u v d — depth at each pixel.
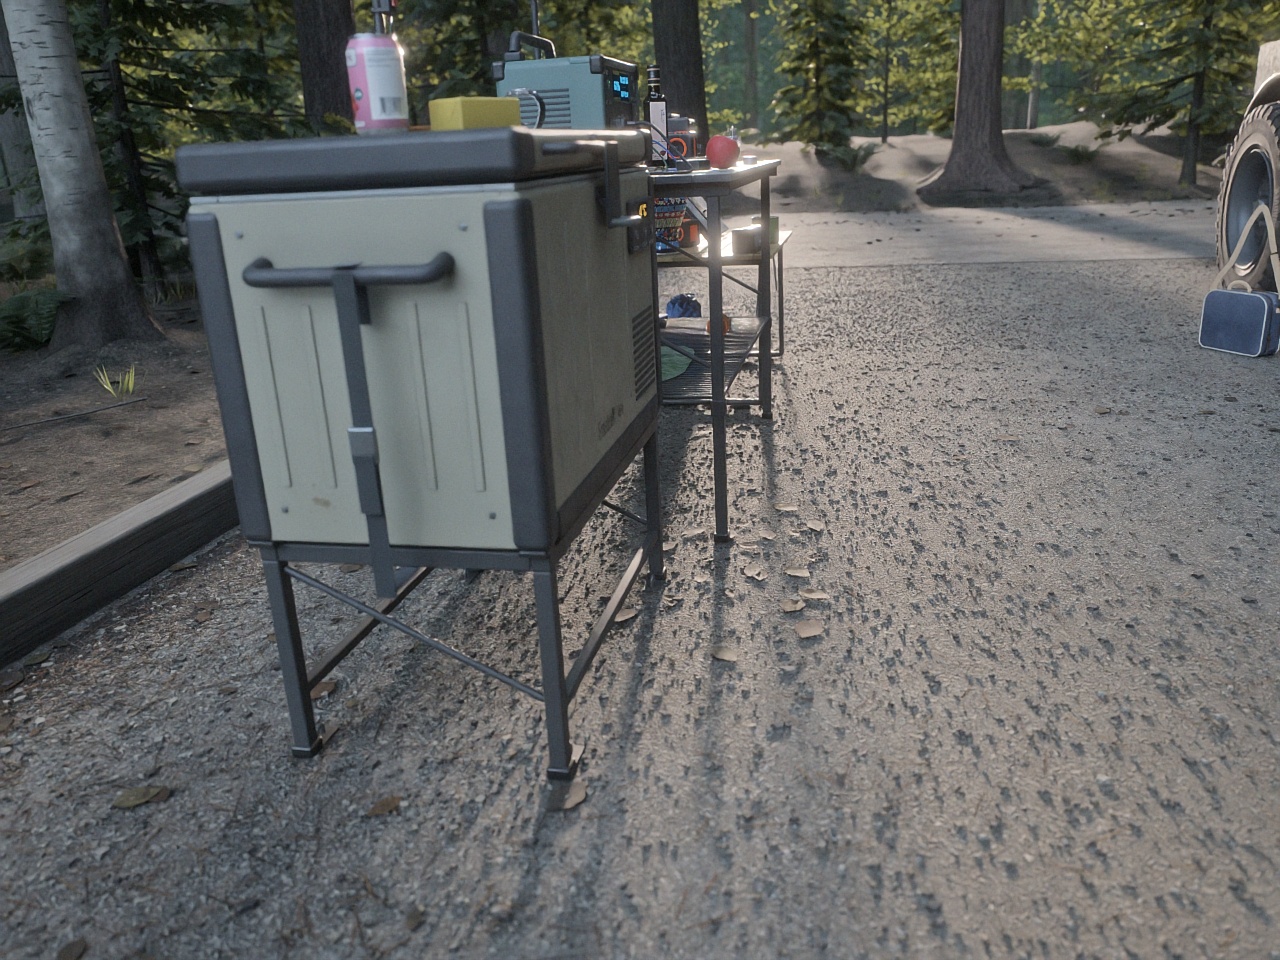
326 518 1.247
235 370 1.204
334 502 1.238
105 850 1.220
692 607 1.791
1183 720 1.380
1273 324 3.387
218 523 2.258
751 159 2.441
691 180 1.836
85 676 1.655
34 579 1.769
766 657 1.605
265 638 1.753
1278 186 3.787
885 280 5.673
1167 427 2.690
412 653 1.677
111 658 1.714
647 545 1.805
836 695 1.486
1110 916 1.046
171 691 1.595
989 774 1.286
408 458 1.197
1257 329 3.398
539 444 1.156
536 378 1.135
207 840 1.237
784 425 2.901
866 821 1.209
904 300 4.961
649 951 1.031
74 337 4.126
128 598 1.952
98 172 4.047
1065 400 3.012
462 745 1.408
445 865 1.171
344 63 6.540
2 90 4.970
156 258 5.776
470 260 1.105
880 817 1.215
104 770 1.393
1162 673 1.493
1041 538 2.013
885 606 1.757
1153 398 2.984
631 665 1.602
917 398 3.121
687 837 1.198
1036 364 3.486
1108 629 1.638
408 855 1.191
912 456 2.564
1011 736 1.363
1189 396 2.986
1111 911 1.052
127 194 5.446
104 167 5.372
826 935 1.040
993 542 2.006
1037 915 1.052
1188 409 2.845
